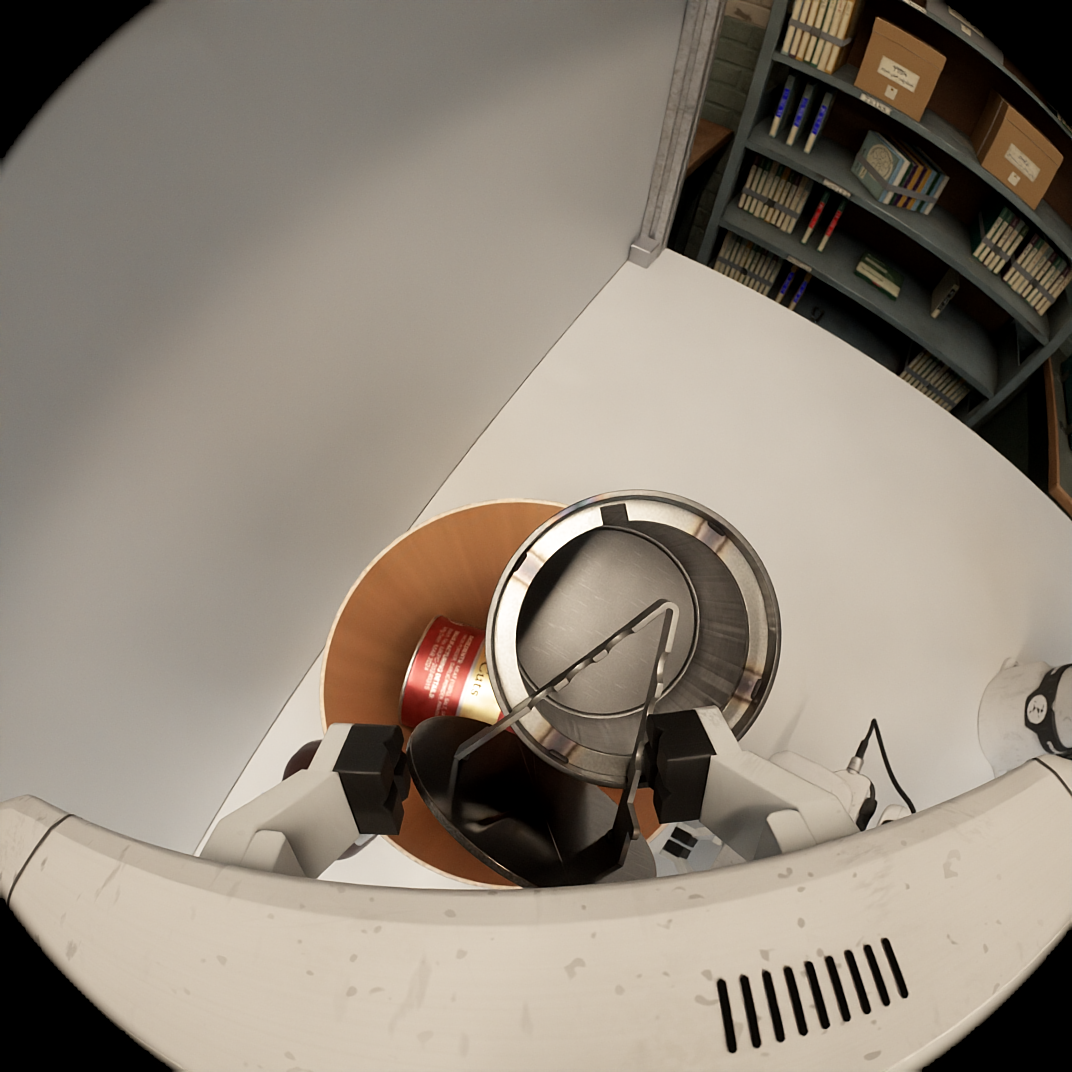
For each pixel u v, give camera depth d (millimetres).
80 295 143
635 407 683
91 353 164
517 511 330
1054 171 460
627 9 330
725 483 647
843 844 53
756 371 719
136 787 314
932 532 635
